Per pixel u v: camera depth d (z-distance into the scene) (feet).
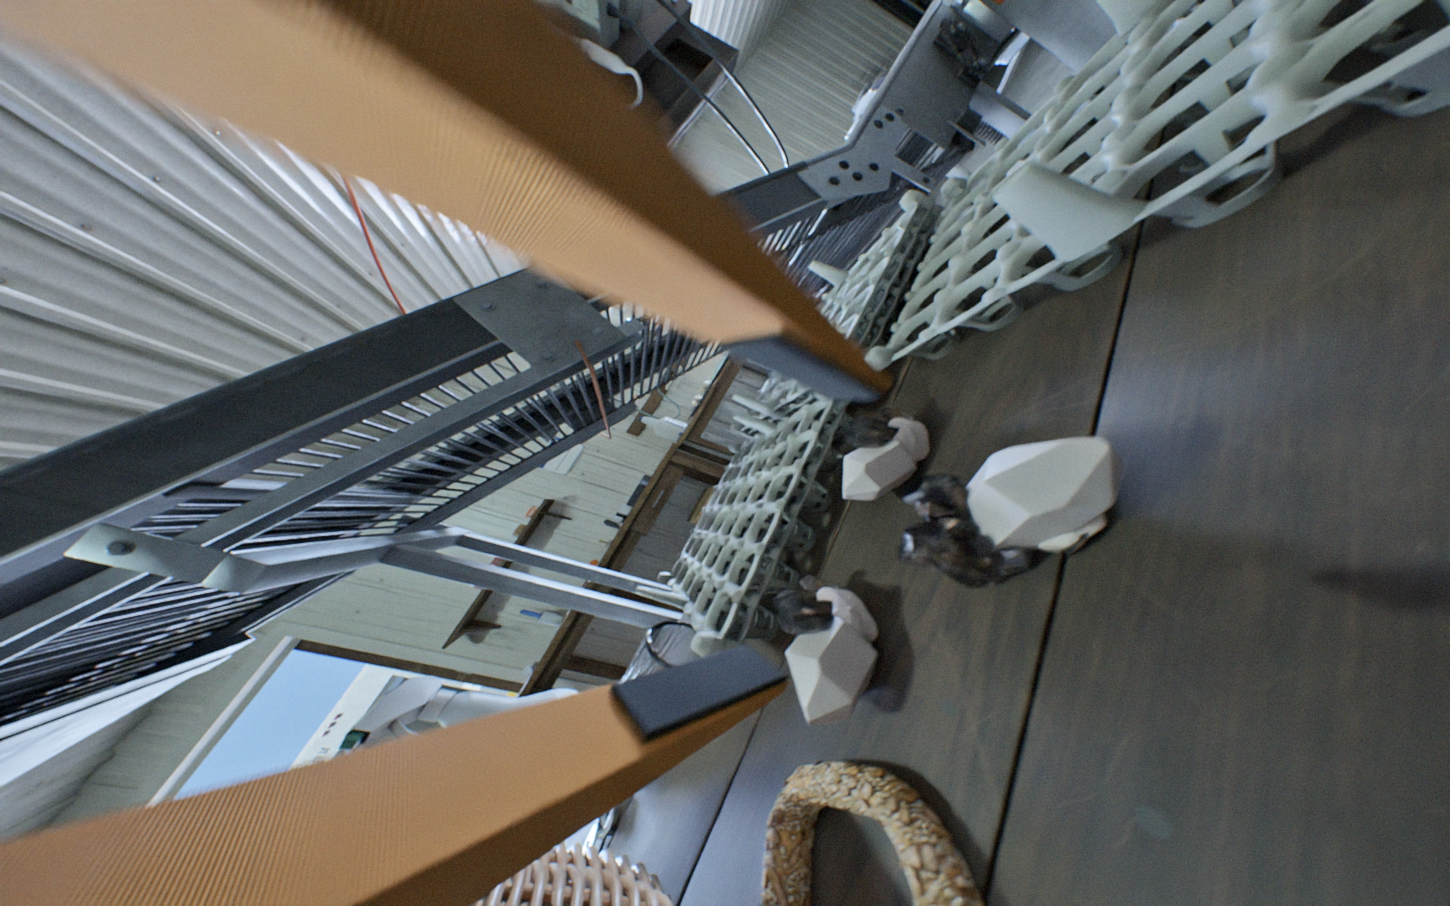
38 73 2.353
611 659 7.444
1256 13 0.546
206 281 3.593
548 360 1.502
